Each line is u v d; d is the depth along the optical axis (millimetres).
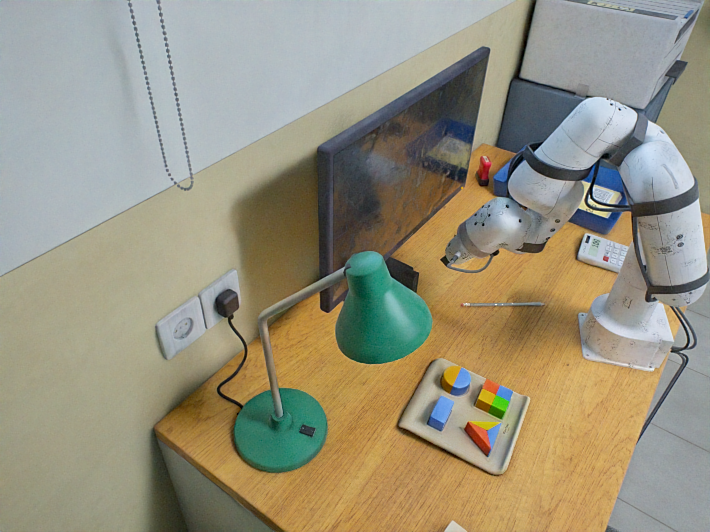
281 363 1065
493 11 1448
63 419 786
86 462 859
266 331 797
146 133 710
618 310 1046
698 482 1708
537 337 1136
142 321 836
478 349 1106
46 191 631
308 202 1080
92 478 885
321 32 914
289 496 865
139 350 855
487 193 1548
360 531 827
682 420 1876
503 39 1578
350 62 1014
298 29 866
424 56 1234
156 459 1005
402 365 1069
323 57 944
